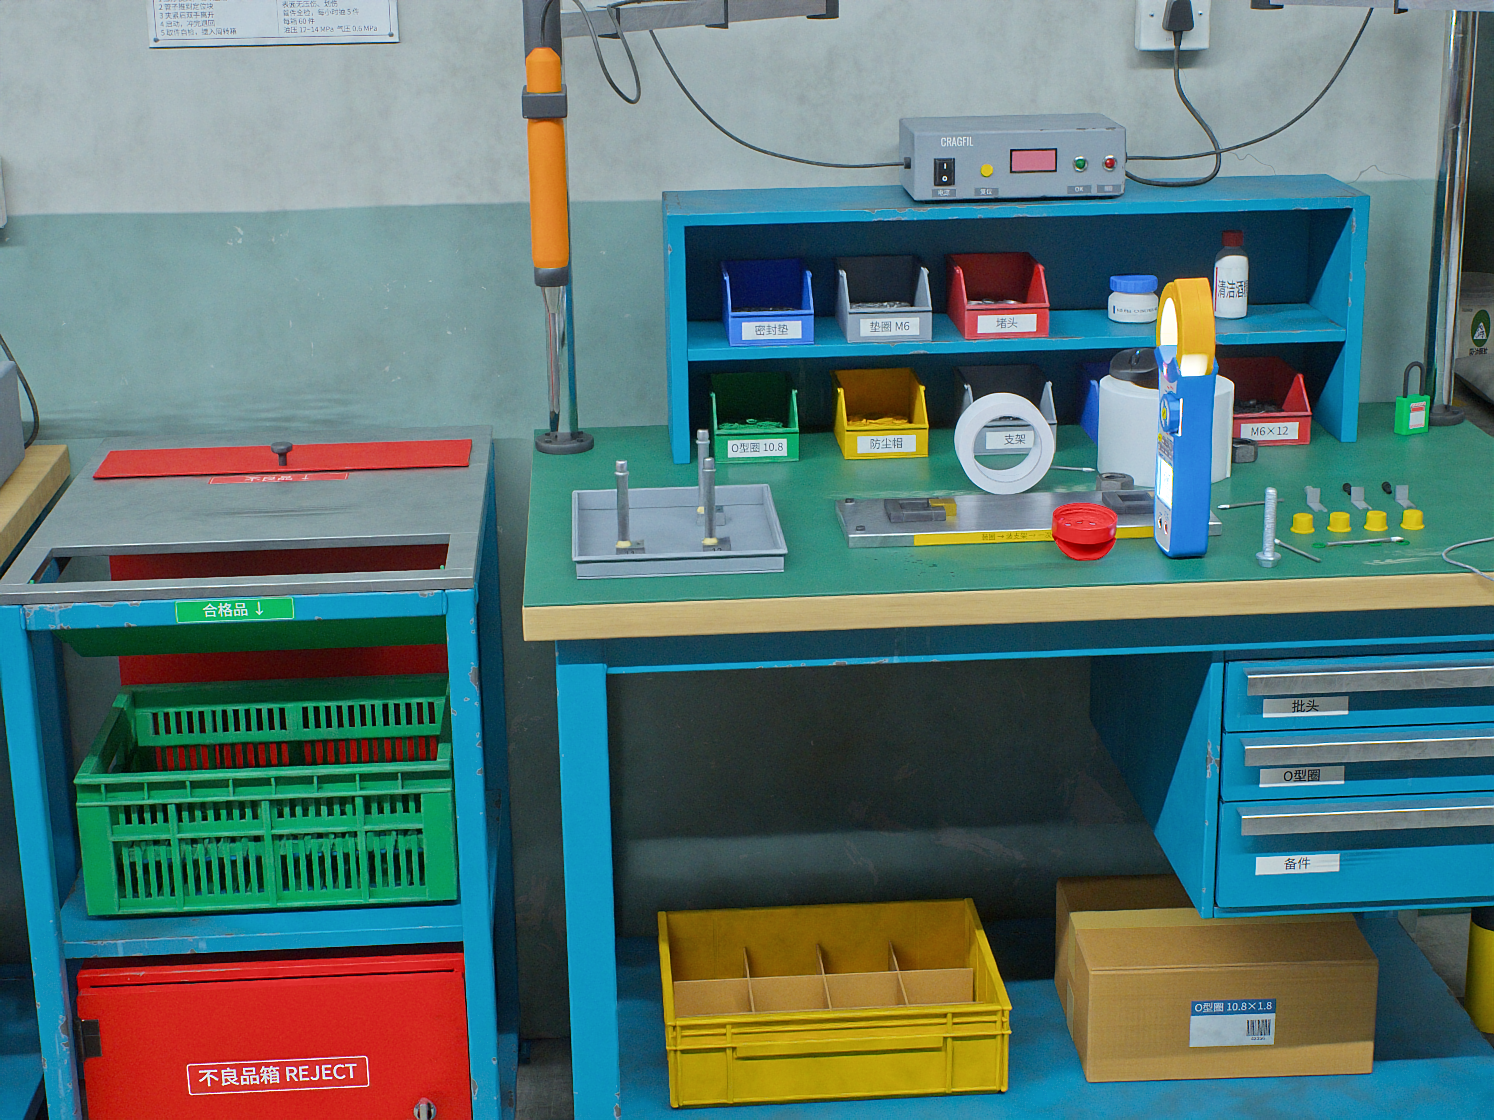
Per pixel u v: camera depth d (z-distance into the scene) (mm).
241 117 3015
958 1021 2878
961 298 2971
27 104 2993
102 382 3097
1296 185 3016
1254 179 3068
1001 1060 2901
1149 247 3106
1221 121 3100
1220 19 3064
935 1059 2894
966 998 3081
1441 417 3086
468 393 3133
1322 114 3107
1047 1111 2879
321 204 3052
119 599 2492
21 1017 3142
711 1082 2882
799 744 3301
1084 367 3126
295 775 2666
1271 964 2902
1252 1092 2913
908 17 3037
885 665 3278
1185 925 3000
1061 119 2984
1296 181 3047
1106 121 2959
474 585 2537
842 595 2484
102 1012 2667
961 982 3074
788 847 3343
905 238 3081
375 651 2993
